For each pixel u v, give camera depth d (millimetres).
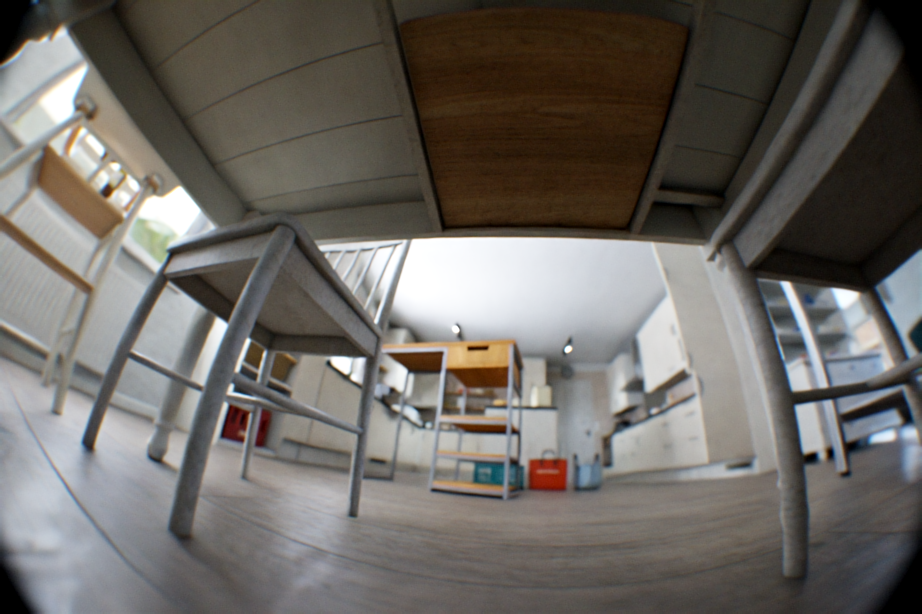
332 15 353
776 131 323
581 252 3383
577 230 613
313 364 2374
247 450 678
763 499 558
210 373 290
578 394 6111
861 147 145
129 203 703
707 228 552
